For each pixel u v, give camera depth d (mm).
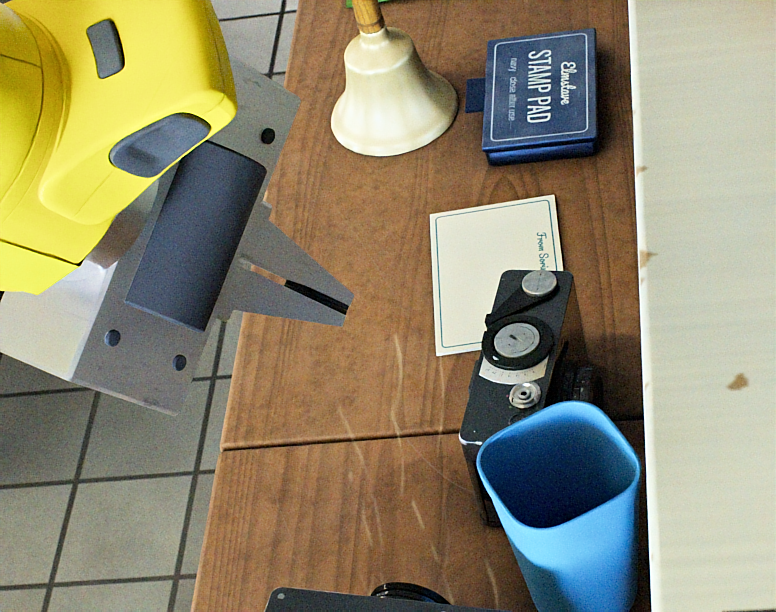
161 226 635
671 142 560
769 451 468
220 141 651
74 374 624
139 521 2146
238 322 2355
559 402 884
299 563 906
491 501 884
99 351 631
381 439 955
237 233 646
